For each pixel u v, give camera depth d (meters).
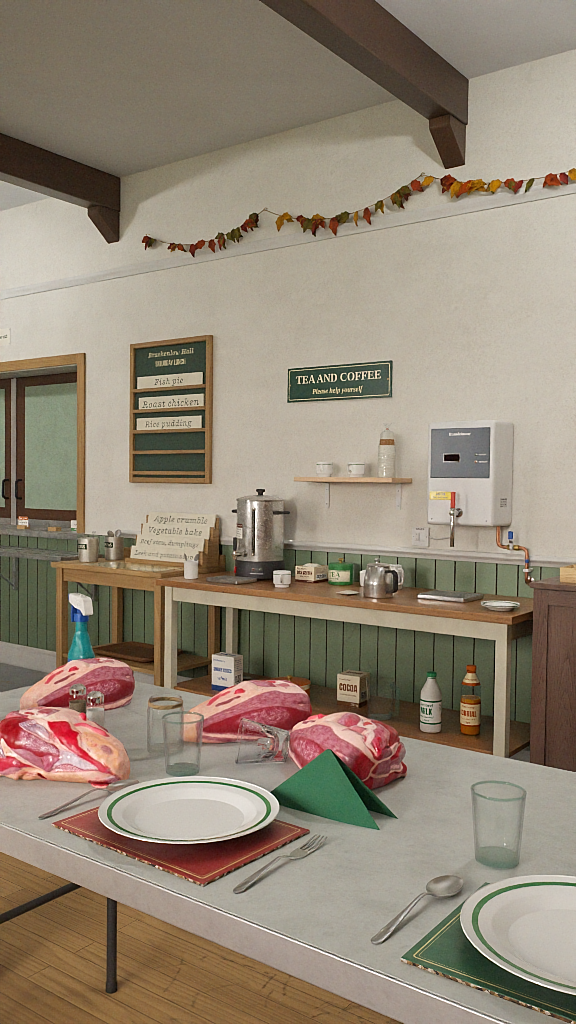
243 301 4.658
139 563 4.851
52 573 5.633
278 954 0.982
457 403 3.939
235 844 1.208
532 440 3.737
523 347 3.752
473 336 3.887
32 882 2.725
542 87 3.678
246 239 4.637
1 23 3.446
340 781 1.326
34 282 5.686
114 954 2.143
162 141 4.630
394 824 1.298
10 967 2.250
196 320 4.860
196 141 4.624
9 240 5.831
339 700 3.971
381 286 4.158
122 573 4.531
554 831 1.279
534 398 3.728
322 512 4.387
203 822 1.269
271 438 4.568
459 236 3.916
